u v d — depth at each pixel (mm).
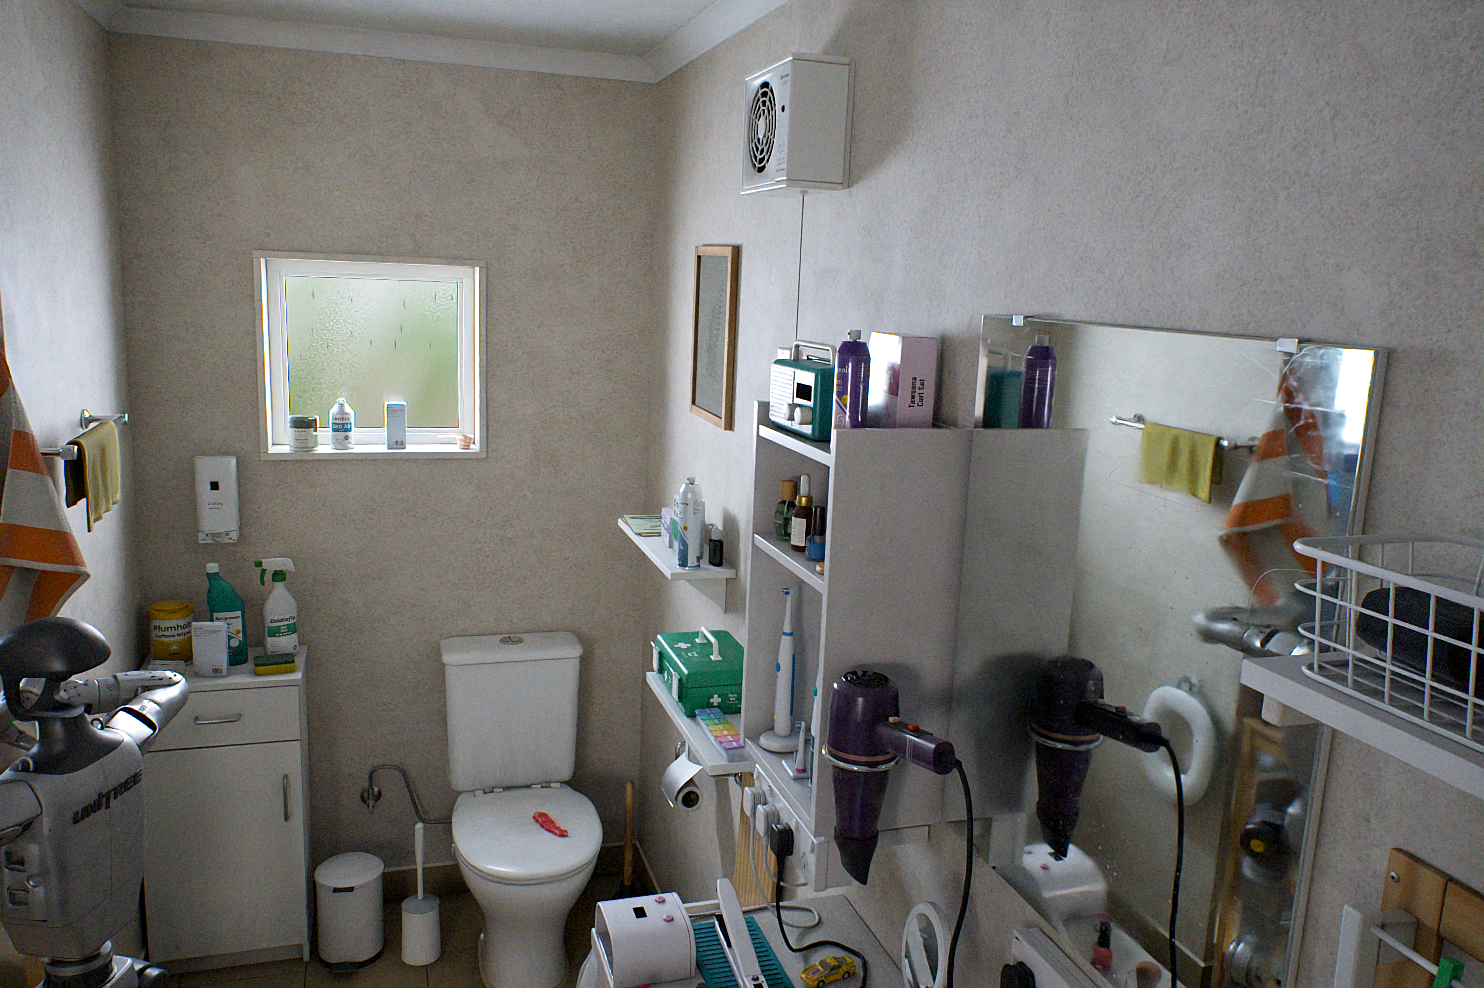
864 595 1493
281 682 2852
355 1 2539
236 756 2857
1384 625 761
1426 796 867
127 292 2831
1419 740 667
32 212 2081
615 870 3540
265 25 2782
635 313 3231
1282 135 990
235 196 2863
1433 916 849
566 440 3241
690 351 2850
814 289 2044
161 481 2938
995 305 1452
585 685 3402
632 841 3246
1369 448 900
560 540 3292
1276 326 1001
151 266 2836
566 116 3070
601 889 3449
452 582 3220
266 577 3063
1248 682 798
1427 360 859
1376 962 858
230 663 2924
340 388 3172
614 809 3509
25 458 1909
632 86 3108
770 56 2243
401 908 3301
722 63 2546
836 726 1431
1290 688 761
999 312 1443
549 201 3100
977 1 1480
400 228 2997
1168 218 1134
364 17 2702
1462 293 830
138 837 1718
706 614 2758
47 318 2163
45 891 1567
